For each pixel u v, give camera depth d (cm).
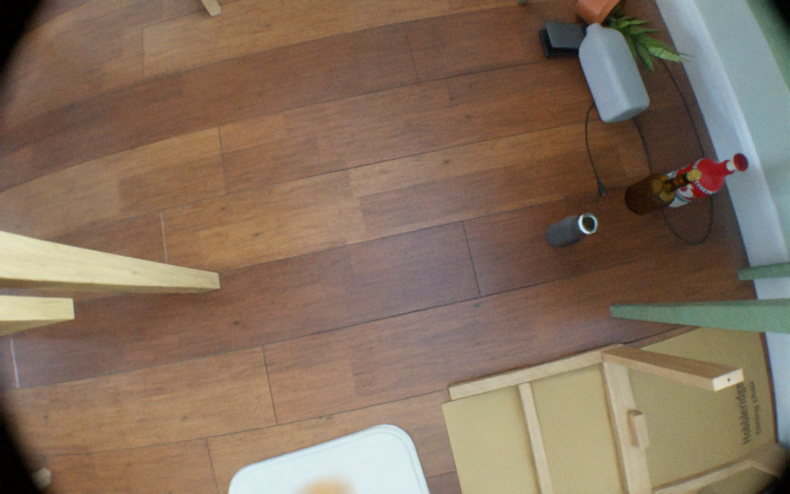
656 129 98.9
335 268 92.8
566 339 91.1
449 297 92.2
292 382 88.9
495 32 102.1
